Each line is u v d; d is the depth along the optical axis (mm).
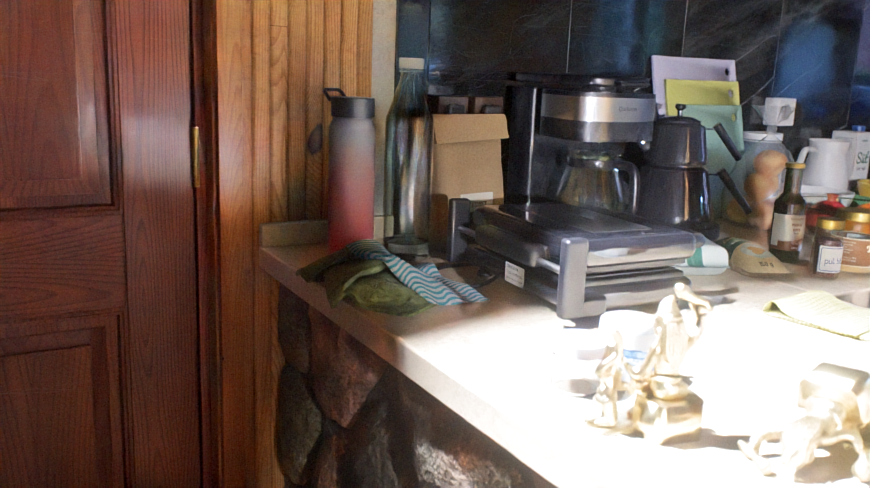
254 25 1289
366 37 1392
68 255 1257
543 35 1577
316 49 1349
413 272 1084
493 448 827
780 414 758
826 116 2098
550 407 753
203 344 1396
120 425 1368
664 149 1548
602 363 693
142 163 1288
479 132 1381
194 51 1292
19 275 1226
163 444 1398
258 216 1354
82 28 1214
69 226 1250
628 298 1037
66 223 1246
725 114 1819
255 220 1354
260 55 1302
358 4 1378
